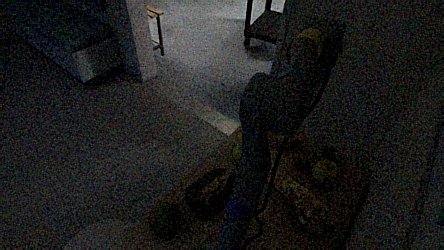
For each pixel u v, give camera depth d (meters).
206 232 0.665
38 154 1.707
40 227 1.378
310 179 0.791
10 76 2.275
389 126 1.097
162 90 2.230
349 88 1.117
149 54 2.182
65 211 1.445
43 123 1.902
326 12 1.006
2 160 1.661
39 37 2.183
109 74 2.282
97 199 1.505
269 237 0.663
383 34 0.925
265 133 0.354
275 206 0.724
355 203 0.741
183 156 1.752
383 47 0.948
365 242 0.506
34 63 2.429
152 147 1.793
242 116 0.325
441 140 0.381
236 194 0.386
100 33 2.015
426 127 0.561
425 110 0.667
